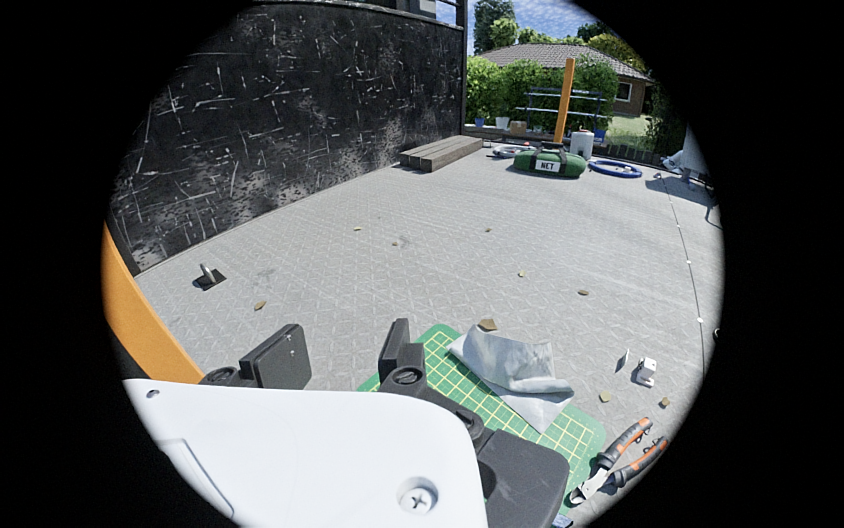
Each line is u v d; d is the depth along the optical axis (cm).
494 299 64.3
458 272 73.7
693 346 48.2
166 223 84.0
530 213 102.7
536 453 5.8
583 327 55.7
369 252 84.1
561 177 138.8
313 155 123.7
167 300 68.3
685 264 72.0
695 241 82.7
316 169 127.6
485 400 43.9
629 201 111.6
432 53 163.9
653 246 80.8
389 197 122.1
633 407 40.4
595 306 60.6
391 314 61.7
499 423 40.6
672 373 44.2
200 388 5.6
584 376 46.3
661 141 453.1
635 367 46.6
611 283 67.0
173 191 82.8
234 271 78.6
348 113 130.9
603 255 77.6
